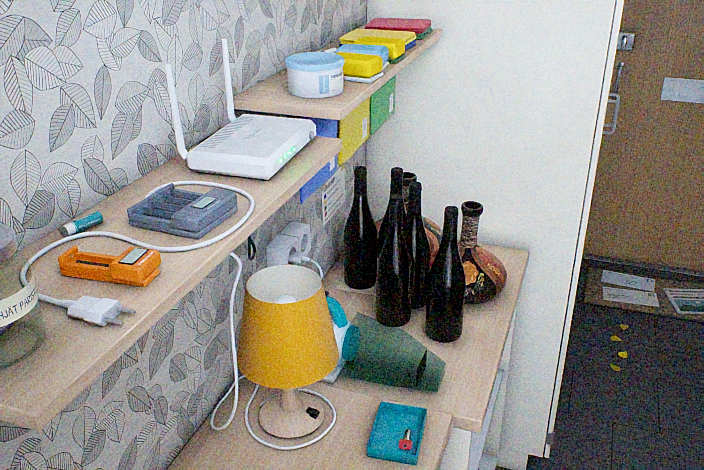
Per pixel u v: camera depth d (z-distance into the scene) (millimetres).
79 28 819
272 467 1160
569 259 1861
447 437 1232
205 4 1063
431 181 1901
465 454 1330
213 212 818
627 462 2266
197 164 965
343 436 1223
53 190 818
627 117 3141
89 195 879
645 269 3371
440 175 1885
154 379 1086
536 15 1627
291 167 1000
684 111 3049
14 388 570
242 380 1362
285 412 1239
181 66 1027
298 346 1112
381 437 1216
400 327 1553
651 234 3332
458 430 1311
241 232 826
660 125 3108
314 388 1339
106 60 871
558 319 1949
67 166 834
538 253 1884
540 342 2001
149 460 1108
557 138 1734
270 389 1337
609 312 3044
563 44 1634
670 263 3361
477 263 1610
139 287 709
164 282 718
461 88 1762
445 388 1366
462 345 1491
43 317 662
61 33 793
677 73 2994
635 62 3032
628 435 2375
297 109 1137
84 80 840
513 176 1815
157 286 711
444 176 1882
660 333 2902
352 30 1553
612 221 3370
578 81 1658
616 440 2355
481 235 1919
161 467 1146
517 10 1637
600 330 2922
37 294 613
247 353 1141
